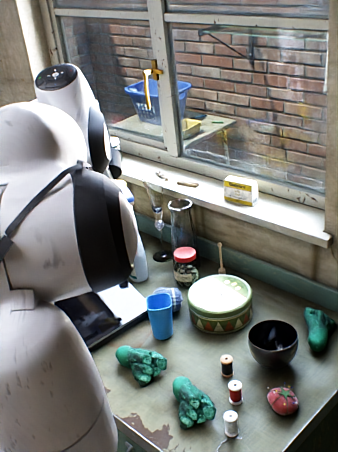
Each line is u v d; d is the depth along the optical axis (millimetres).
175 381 1238
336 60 1182
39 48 2049
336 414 1276
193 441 1138
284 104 3297
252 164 3661
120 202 508
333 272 1419
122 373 1330
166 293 1413
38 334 463
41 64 2072
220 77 3557
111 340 1438
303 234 1398
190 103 3826
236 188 1547
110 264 491
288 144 3387
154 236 1866
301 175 3418
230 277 1502
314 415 1160
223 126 3493
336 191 1314
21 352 453
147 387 1282
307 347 1336
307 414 1165
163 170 1824
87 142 855
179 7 3554
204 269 1670
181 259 1555
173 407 1222
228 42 3393
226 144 3630
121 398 1262
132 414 1218
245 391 1238
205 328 1415
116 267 495
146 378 1285
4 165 536
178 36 3658
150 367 1289
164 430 1171
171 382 1287
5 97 2251
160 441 1148
